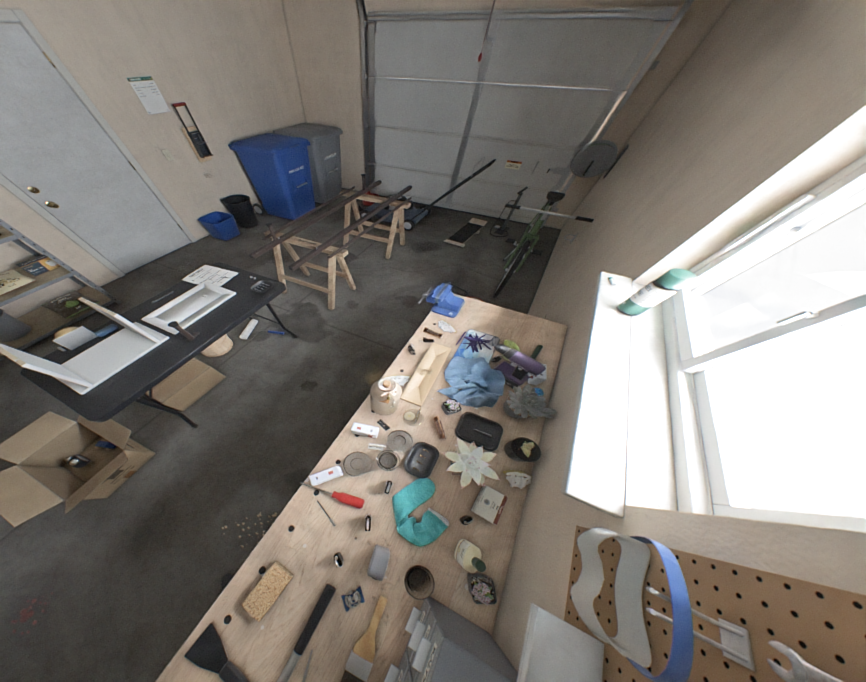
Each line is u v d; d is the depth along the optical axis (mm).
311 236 3482
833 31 729
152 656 1149
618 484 553
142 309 1622
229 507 1507
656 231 1043
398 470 915
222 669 622
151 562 1351
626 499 536
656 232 1038
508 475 905
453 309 1398
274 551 773
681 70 2176
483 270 2990
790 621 266
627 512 517
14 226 2135
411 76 2919
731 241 779
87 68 2052
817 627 251
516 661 563
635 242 1167
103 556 1367
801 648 253
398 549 776
